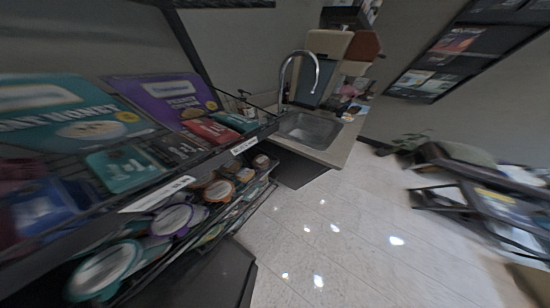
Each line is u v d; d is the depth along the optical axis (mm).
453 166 1102
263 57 453
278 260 745
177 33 222
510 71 802
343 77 675
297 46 561
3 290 82
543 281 728
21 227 96
